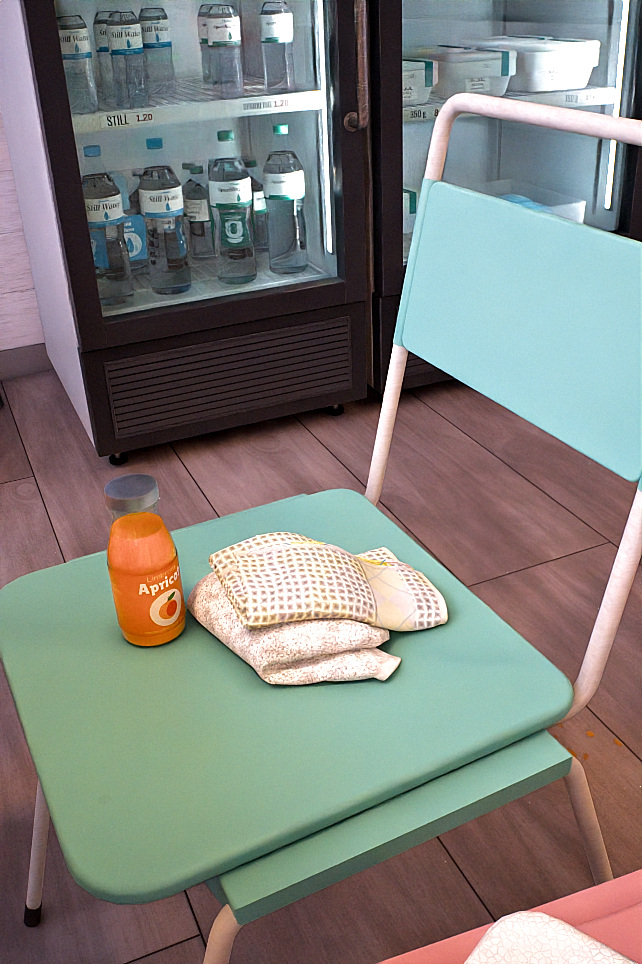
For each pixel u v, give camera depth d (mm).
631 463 644
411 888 1074
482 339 780
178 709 680
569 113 674
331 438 2098
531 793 1189
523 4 2390
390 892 1070
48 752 647
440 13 2449
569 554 1658
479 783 629
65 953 1017
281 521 903
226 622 725
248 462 2014
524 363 735
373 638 701
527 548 1680
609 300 652
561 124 681
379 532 879
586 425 680
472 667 707
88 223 1849
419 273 854
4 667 734
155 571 709
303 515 912
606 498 1821
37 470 2022
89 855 569
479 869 1092
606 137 647
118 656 736
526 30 2405
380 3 1753
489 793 621
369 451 2036
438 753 632
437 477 1922
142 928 1041
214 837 578
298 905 1060
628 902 543
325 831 599
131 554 701
